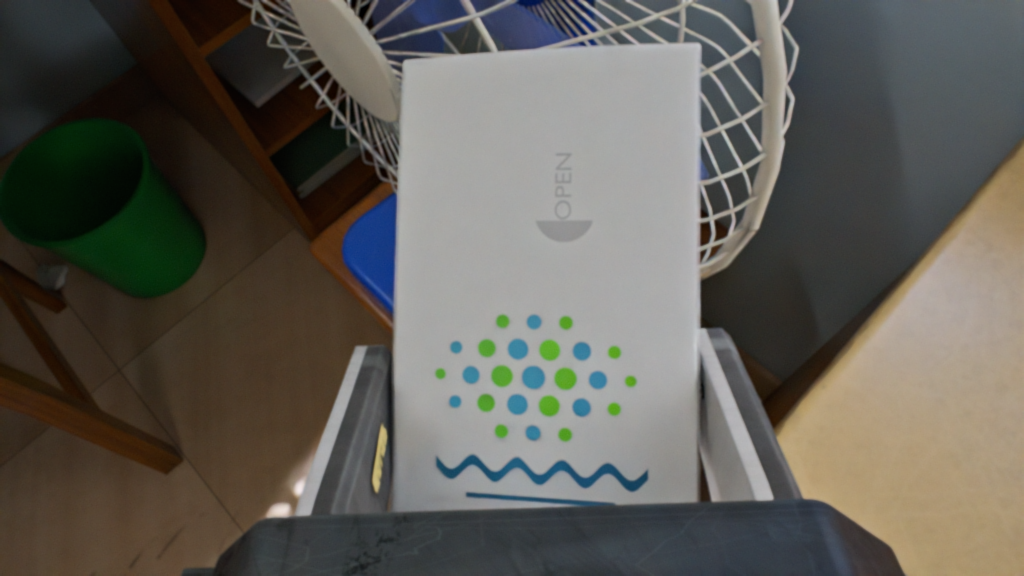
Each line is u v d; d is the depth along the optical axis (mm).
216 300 1257
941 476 344
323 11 332
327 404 1159
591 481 154
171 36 793
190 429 1157
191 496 1109
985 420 354
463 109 162
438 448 160
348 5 314
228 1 858
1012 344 369
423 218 163
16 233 1036
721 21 636
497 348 158
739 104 694
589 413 155
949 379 364
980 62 484
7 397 814
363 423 146
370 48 321
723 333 162
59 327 1256
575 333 156
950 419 355
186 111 1295
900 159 593
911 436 353
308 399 1165
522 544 104
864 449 352
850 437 355
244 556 108
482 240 160
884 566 105
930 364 368
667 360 153
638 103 155
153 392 1189
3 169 1334
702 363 156
